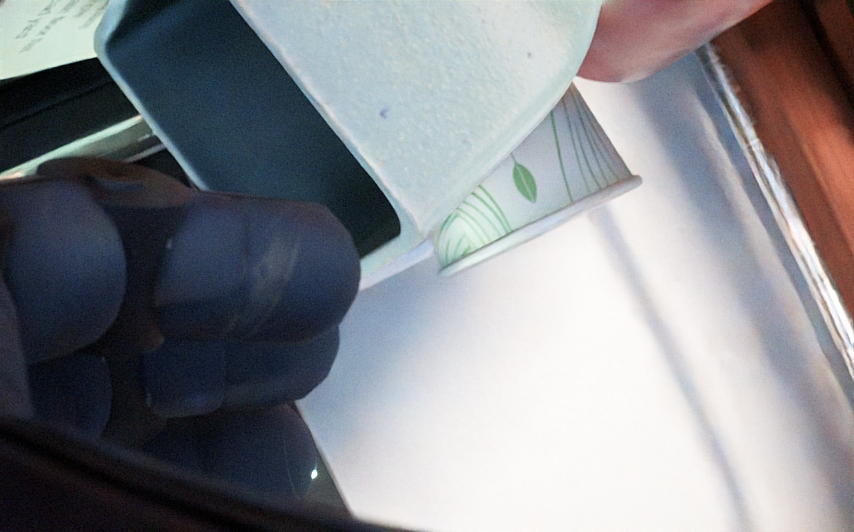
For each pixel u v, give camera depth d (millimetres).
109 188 92
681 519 684
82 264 85
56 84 419
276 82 367
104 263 87
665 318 705
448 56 296
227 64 364
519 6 309
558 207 473
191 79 360
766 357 722
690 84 742
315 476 476
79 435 51
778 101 705
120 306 91
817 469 720
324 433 629
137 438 110
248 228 95
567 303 687
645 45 415
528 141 477
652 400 692
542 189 474
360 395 639
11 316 73
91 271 86
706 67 620
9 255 81
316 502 475
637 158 719
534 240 688
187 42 362
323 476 477
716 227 728
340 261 98
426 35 295
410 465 640
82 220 87
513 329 673
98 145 431
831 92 716
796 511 710
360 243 360
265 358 111
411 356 652
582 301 690
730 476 700
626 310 698
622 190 482
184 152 356
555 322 682
